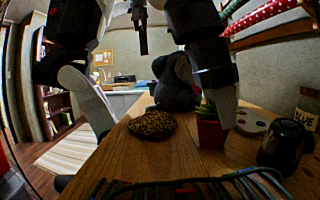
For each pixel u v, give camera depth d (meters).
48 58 0.327
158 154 0.191
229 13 0.455
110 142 0.225
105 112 0.477
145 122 0.248
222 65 0.128
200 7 0.129
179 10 0.140
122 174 0.142
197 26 0.137
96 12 0.340
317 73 0.128
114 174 0.140
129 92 0.994
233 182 0.088
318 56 0.111
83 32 0.342
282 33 0.232
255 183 0.075
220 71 0.129
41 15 0.984
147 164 0.166
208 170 0.145
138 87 2.061
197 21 0.135
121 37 2.741
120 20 2.287
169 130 0.247
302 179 0.058
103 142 0.223
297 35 0.174
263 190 0.062
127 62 2.876
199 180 0.088
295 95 0.231
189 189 0.089
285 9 0.147
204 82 0.144
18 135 1.014
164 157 0.183
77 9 0.295
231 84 0.139
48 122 1.319
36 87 1.166
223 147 0.195
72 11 0.290
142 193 0.088
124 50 2.813
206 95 0.236
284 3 0.133
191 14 0.135
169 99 0.380
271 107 0.356
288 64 0.249
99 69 2.900
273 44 0.303
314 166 0.058
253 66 0.458
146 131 0.237
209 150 0.192
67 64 0.376
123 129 0.288
